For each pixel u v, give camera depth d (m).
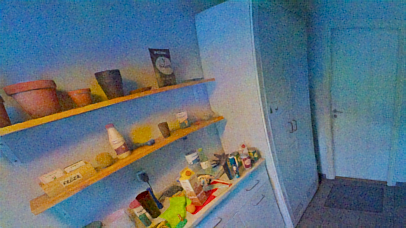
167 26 0.619
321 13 1.532
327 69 1.863
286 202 1.579
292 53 1.316
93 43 0.300
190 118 0.976
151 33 0.545
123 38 0.417
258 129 1.187
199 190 0.770
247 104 1.092
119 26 0.378
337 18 1.552
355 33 1.685
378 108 2.113
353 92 2.048
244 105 1.098
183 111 0.850
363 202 2.231
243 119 1.158
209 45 0.874
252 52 0.899
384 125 2.215
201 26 0.799
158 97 0.706
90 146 0.380
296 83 1.491
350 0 1.438
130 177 0.592
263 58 0.992
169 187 0.848
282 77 1.260
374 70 1.883
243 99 1.074
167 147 0.825
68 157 0.292
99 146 0.421
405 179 2.491
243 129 1.204
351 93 2.057
